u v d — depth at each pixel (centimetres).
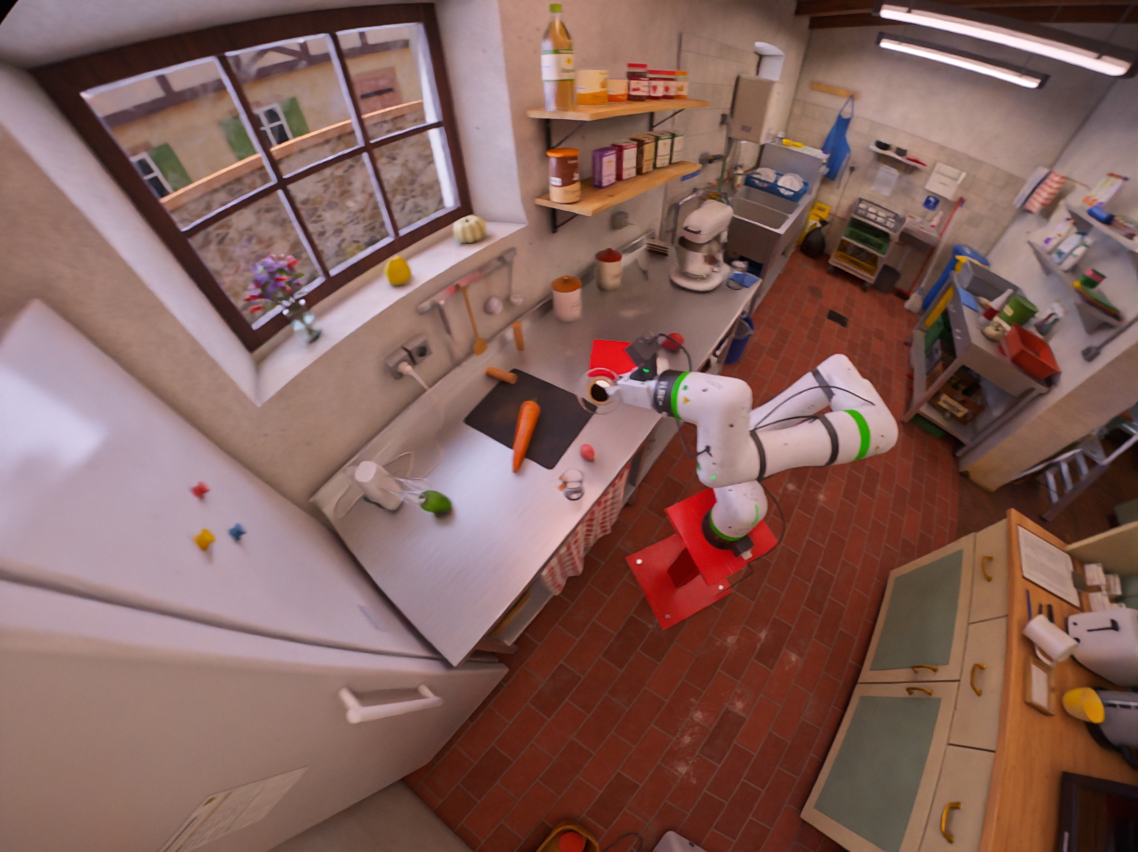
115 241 34.0
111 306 35.9
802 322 285.3
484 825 104.1
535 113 83.9
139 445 32.3
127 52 27.8
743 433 65.3
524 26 66.6
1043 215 167.3
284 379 74.7
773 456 68.4
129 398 36.1
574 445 111.4
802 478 198.1
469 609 83.7
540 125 92.8
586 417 117.0
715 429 65.4
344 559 89.1
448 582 87.5
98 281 33.0
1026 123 159.4
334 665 39.4
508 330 135.3
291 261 69.1
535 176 105.3
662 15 95.0
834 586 160.2
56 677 11.0
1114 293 98.8
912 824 57.4
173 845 21.3
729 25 127.7
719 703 133.6
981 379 204.9
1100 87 114.4
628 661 147.1
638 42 96.5
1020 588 72.0
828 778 97.5
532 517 98.2
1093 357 104.6
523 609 140.4
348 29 51.5
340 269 89.9
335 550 88.4
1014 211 204.5
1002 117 168.5
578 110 80.4
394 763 79.1
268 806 35.5
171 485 34.4
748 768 115.3
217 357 58.8
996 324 165.1
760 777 112.4
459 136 93.3
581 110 80.3
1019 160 178.6
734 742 122.7
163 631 18.7
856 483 194.4
